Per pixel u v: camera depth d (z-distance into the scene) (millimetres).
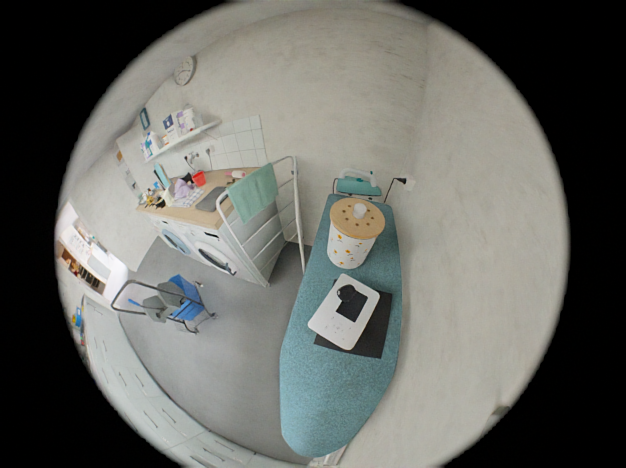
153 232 1706
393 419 180
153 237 1720
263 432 463
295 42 220
